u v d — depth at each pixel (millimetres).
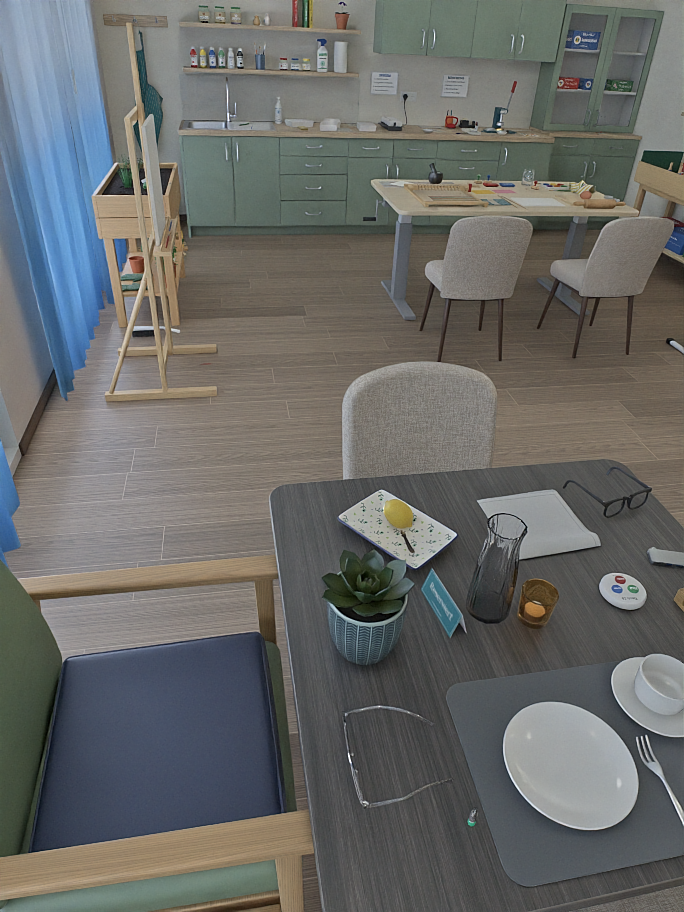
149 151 2646
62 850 856
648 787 881
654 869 796
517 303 4534
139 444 2852
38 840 990
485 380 1746
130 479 2635
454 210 3716
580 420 3195
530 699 994
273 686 1320
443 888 770
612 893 772
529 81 5822
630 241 3390
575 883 780
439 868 789
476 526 1342
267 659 1314
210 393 3226
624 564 1263
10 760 1016
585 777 885
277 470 2732
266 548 2327
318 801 853
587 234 6216
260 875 1036
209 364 3535
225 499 2553
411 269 5065
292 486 1431
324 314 4207
